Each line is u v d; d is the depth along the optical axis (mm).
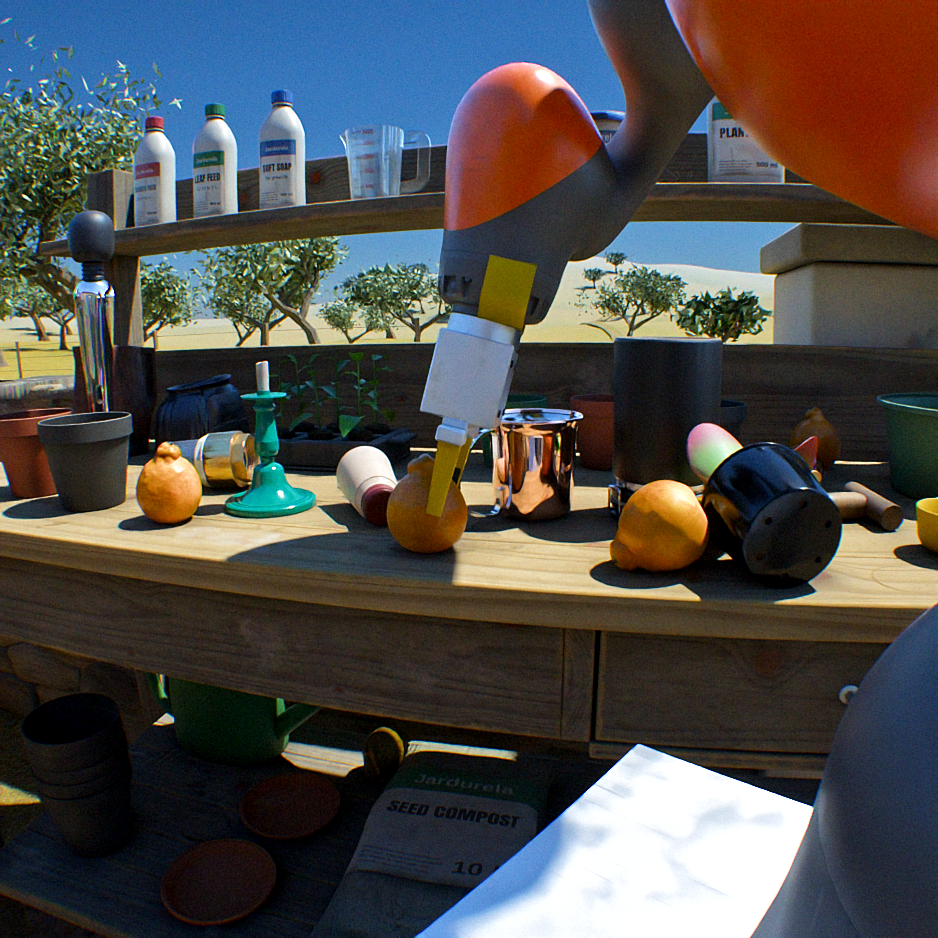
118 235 1016
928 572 486
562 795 1083
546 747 1326
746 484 481
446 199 543
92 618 667
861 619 440
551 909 293
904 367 917
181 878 866
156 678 1250
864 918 107
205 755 1160
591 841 340
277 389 1178
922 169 87
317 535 631
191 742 1166
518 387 1071
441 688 572
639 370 610
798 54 86
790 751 505
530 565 546
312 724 1432
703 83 434
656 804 366
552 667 543
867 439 949
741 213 883
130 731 1609
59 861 878
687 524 488
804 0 78
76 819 859
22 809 1349
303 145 1013
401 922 747
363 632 581
